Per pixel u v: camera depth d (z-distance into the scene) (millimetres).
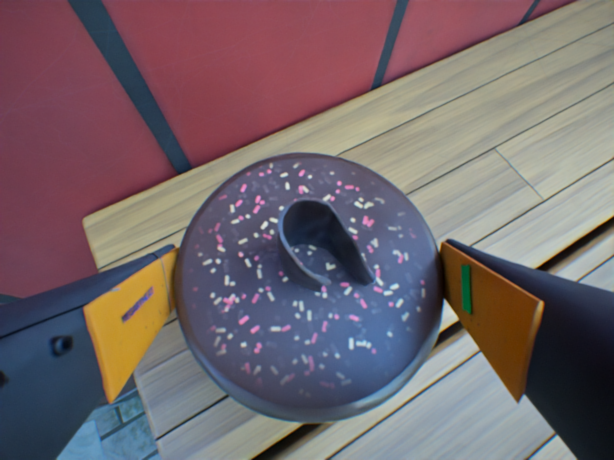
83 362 60
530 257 176
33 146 136
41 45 107
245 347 84
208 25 130
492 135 208
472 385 150
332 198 103
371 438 141
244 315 88
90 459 839
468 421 145
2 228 164
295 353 84
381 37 189
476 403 147
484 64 233
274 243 96
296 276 82
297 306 89
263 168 106
